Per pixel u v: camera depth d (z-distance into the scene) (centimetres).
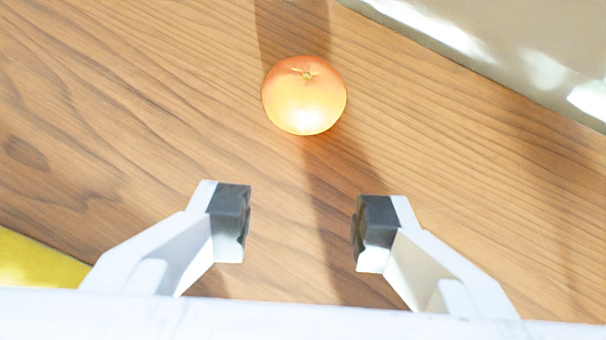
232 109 21.3
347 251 18.4
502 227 19.9
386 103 22.6
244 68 22.7
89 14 23.2
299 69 18.5
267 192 19.3
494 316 6.1
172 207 18.4
